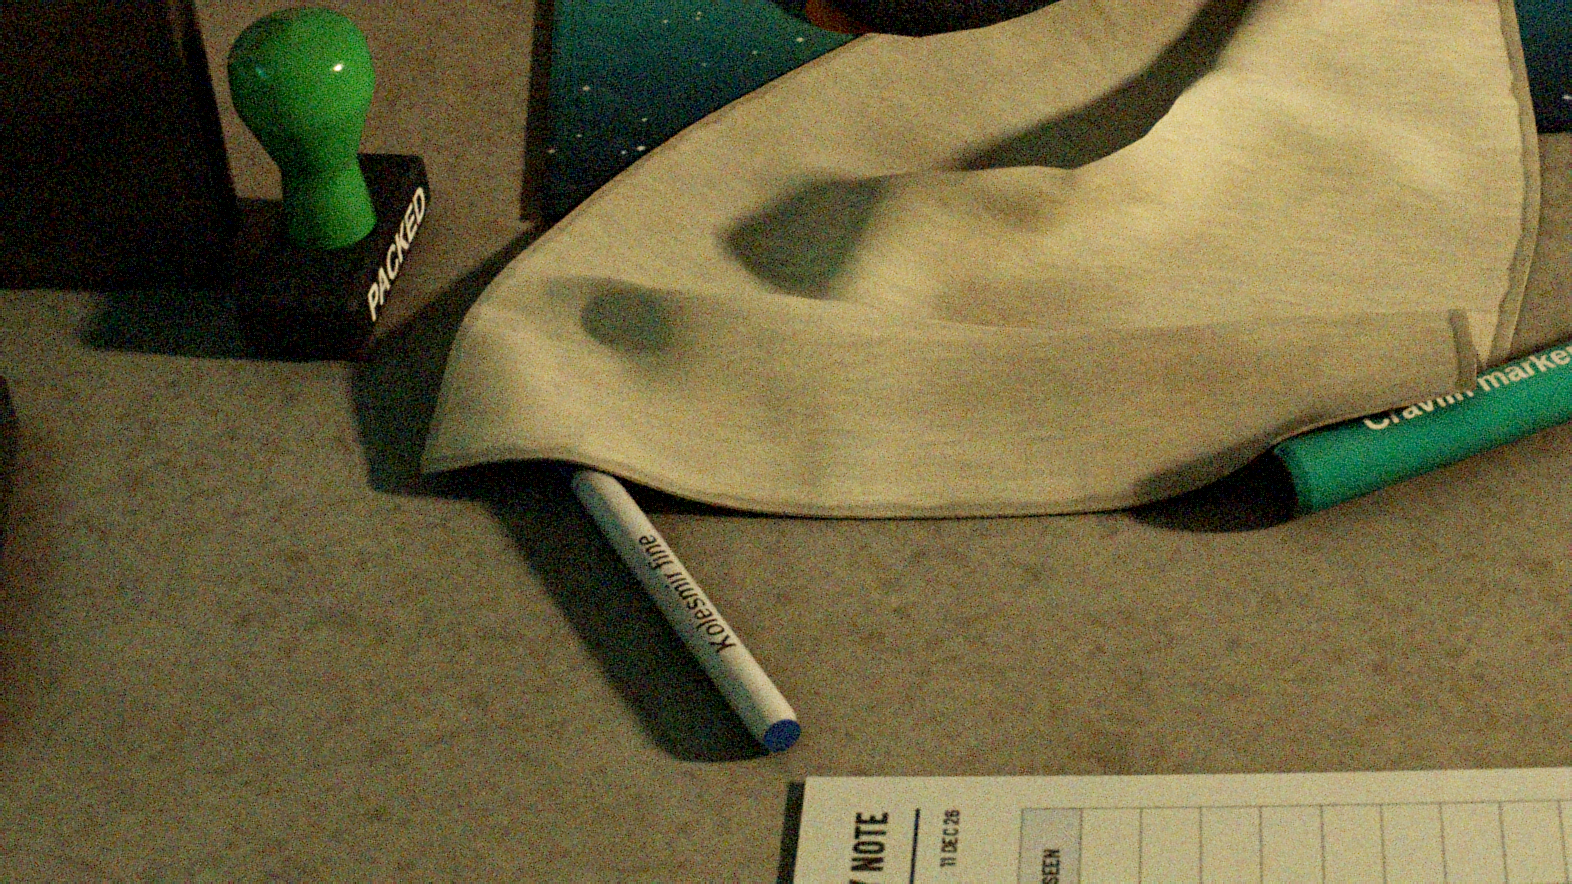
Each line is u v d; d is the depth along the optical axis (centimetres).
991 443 72.2
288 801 64.3
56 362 76.7
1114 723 65.0
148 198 77.5
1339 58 83.1
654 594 67.9
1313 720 64.7
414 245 79.9
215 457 73.5
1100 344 73.6
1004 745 64.7
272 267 76.4
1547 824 61.7
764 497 71.1
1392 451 69.3
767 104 83.5
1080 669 66.4
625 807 63.8
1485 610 67.1
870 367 73.7
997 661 66.7
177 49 75.1
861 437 72.7
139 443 74.0
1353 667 65.9
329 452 73.5
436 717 66.2
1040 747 64.6
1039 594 68.3
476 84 85.7
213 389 75.6
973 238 77.2
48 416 75.0
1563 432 71.6
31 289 79.2
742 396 73.7
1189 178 78.6
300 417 74.6
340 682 67.2
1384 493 70.3
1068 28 85.6
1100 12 86.2
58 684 67.4
